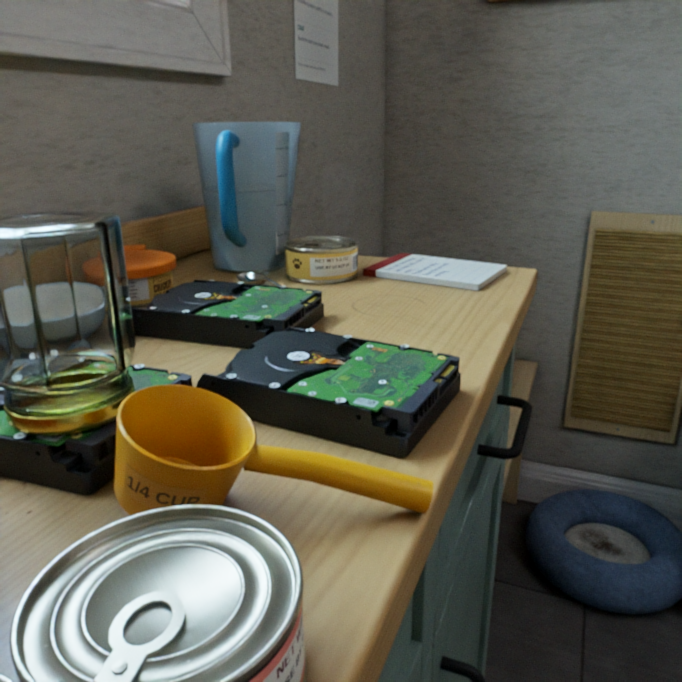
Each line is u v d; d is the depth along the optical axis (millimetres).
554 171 1460
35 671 163
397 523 277
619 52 1332
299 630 185
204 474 249
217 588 191
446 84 1487
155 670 163
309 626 221
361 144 1442
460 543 513
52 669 164
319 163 1239
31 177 614
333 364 393
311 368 382
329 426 344
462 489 539
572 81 1384
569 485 1696
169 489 250
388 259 752
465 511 534
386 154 1599
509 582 1457
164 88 781
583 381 1579
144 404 284
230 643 171
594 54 1351
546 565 1412
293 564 198
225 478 260
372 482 273
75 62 647
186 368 451
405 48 1496
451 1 1424
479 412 403
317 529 273
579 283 1522
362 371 381
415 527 275
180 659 166
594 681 1200
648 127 1358
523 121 1450
